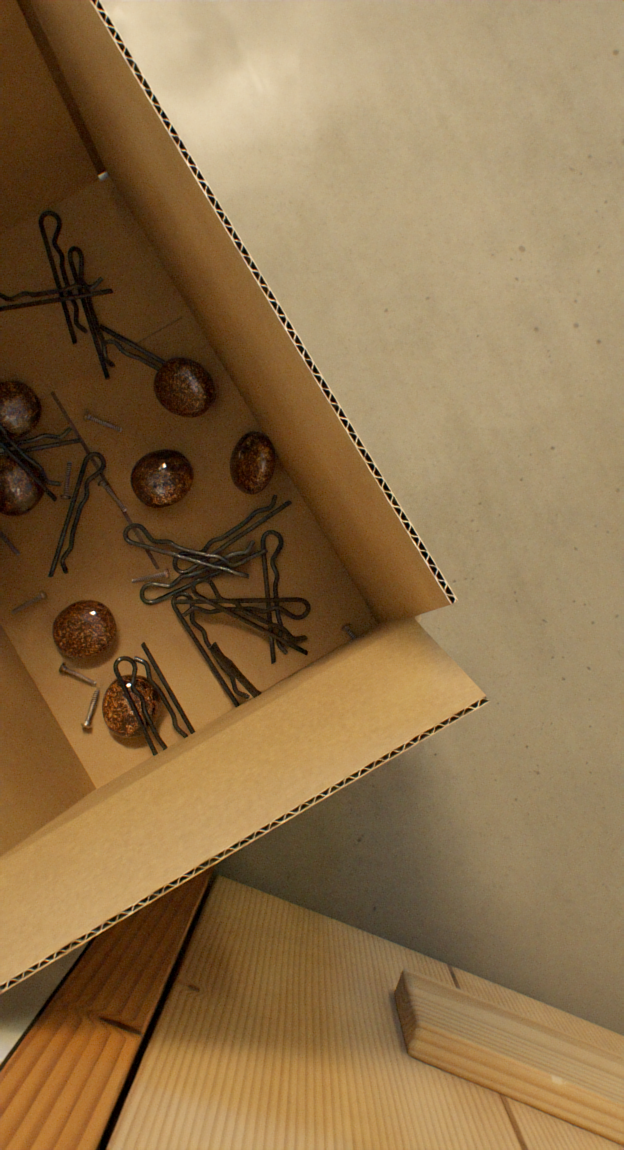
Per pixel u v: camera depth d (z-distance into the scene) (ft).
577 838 3.112
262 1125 1.694
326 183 3.186
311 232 3.181
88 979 1.948
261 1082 1.840
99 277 3.111
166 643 3.116
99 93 2.087
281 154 3.190
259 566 3.123
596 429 3.157
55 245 3.148
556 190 3.183
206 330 2.993
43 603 3.132
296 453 2.456
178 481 3.080
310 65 3.199
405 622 2.049
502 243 3.178
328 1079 1.957
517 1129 2.072
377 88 3.196
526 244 3.178
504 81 3.196
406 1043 2.255
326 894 3.107
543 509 3.148
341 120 3.193
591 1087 2.245
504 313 3.170
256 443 3.039
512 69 3.197
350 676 1.921
